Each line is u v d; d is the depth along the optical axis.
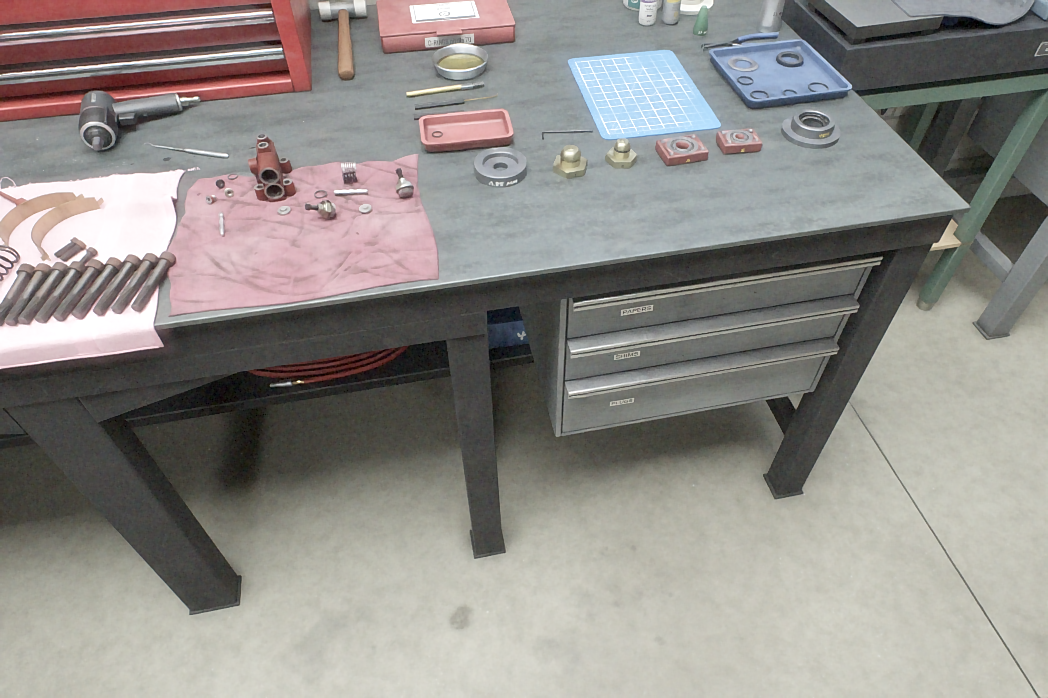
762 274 1.163
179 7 1.243
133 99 1.275
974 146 2.398
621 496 1.799
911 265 1.228
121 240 1.069
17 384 0.999
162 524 1.327
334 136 1.262
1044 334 2.165
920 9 1.498
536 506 1.781
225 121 1.295
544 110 1.319
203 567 1.469
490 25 1.464
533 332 1.502
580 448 1.895
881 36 1.513
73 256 1.046
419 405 1.990
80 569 1.674
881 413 1.970
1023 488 1.813
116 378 1.029
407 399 2.004
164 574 1.457
